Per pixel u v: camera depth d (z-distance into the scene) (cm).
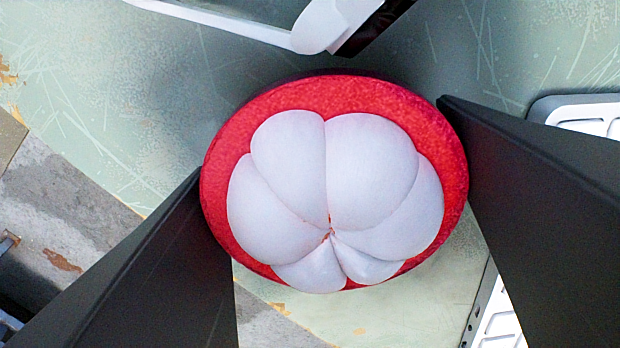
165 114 9.5
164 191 11.0
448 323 14.8
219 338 7.1
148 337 5.2
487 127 5.7
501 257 6.6
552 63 8.5
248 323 142.8
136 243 5.8
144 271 5.5
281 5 8.0
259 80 9.0
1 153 97.9
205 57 8.6
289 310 14.2
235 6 8.0
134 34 8.3
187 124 9.7
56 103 9.3
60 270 127.7
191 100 9.3
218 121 9.6
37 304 141.5
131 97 9.2
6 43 8.3
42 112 9.4
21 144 96.8
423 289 13.5
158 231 6.2
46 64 8.7
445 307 14.1
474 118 6.2
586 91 8.9
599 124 8.3
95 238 117.4
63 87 9.0
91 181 104.0
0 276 132.1
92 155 10.2
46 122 9.6
